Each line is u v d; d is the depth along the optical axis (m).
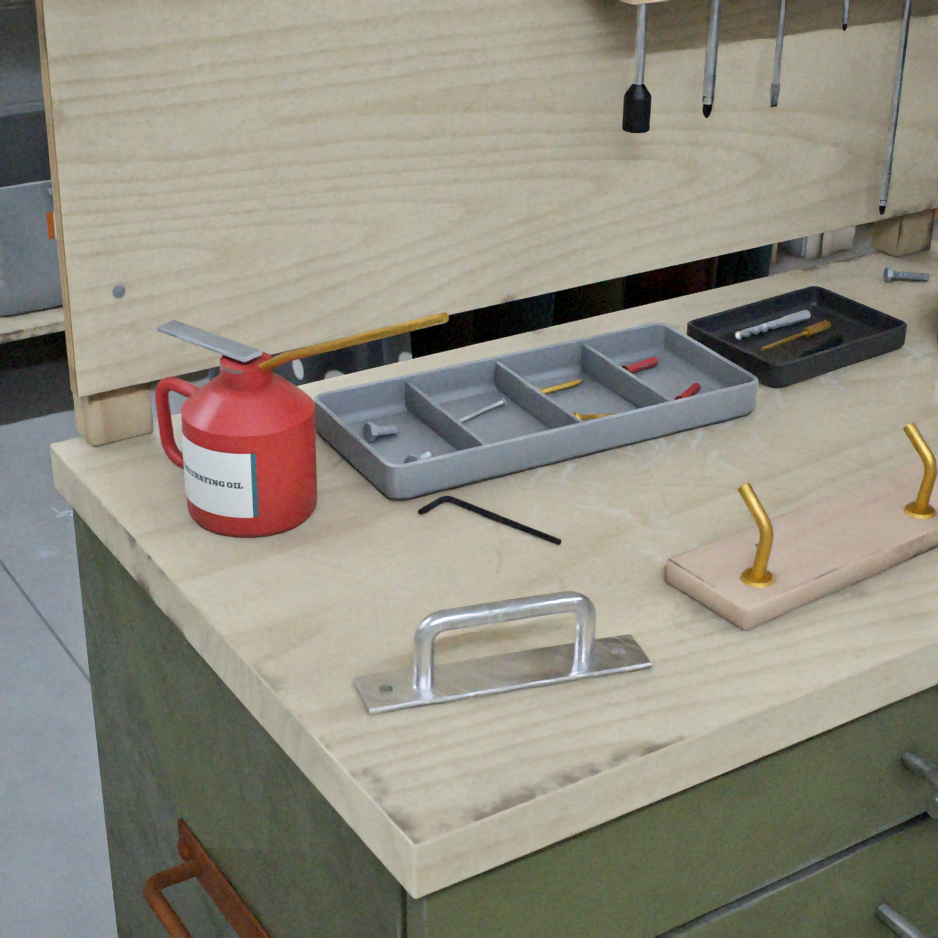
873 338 1.146
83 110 0.917
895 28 1.219
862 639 0.844
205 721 0.923
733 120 1.171
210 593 0.873
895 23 1.217
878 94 1.236
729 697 0.798
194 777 0.963
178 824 1.001
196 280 0.996
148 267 0.976
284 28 0.962
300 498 0.928
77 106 0.914
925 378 1.128
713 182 1.183
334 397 1.039
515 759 0.753
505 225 1.101
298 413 0.912
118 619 1.018
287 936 0.892
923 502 0.927
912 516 0.928
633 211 1.155
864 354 1.147
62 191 0.929
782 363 1.101
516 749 0.760
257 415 0.900
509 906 0.764
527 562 0.906
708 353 1.104
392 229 1.056
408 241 1.066
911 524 0.921
